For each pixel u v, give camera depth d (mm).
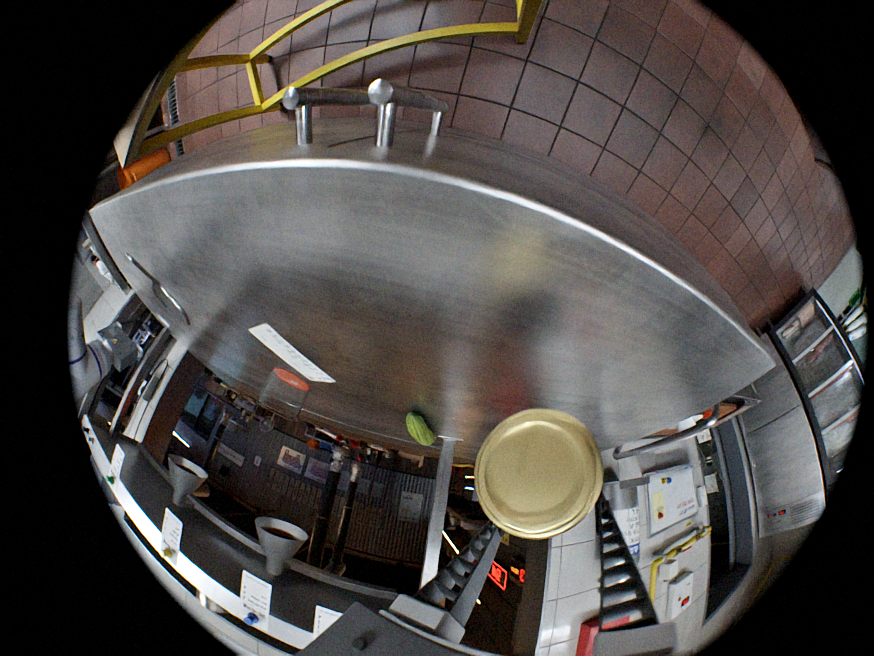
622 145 589
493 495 101
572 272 120
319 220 108
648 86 366
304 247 123
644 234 202
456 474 2871
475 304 150
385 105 124
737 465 813
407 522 3201
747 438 882
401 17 293
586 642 200
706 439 507
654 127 484
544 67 434
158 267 140
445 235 113
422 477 3844
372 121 397
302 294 160
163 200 70
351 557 2397
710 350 153
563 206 100
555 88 488
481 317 159
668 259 122
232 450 2765
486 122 632
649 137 524
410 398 307
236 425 3001
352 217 107
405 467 3887
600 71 390
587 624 262
